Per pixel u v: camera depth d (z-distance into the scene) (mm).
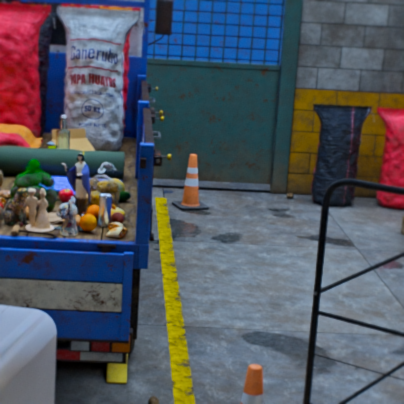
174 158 9871
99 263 4452
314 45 9631
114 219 4778
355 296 6873
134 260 4516
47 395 2792
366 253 7967
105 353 4753
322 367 5590
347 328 6236
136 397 5059
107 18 6452
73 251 4454
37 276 4451
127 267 4455
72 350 4660
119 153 5787
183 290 6784
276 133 9797
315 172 9538
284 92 9704
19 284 4454
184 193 9129
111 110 6469
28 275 4449
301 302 6680
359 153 9889
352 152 9408
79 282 4464
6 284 4452
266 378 5392
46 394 2782
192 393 5145
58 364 5415
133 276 5071
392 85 9742
